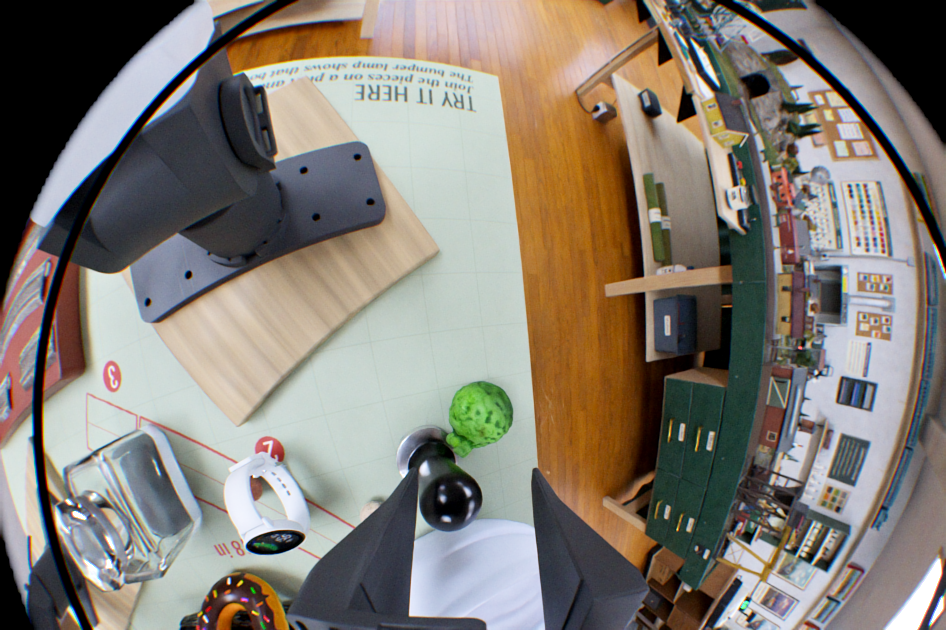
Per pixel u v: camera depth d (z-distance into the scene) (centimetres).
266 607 14.9
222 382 13.1
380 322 19.1
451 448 23.6
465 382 23.8
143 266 7.2
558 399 138.5
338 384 18.7
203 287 10.4
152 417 11.2
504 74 76.2
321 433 18.8
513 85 80.2
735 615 324.7
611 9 72.8
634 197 131.6
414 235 17.1
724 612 171.4
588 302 132.9
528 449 29.0
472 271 21.4
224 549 15.8
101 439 8.0
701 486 102.0
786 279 55.5
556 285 121.3
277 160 10.6
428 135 16.0
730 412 84.1
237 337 13.1
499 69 74.1
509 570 18.2
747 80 44.0
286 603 19.5
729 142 42.9
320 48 37.5
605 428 162.9
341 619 5.4
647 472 204.7
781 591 250.5
